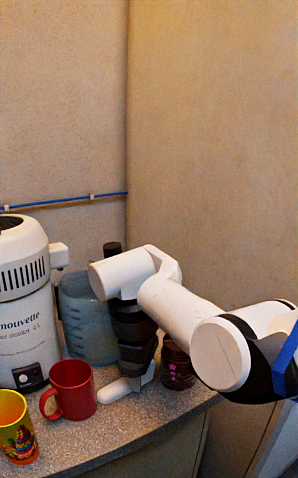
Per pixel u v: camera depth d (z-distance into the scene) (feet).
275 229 1.763
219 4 1.734
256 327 0.908
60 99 2.537
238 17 1.645
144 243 3.031
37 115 2.462
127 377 1.758
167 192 2.590
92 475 1.621
